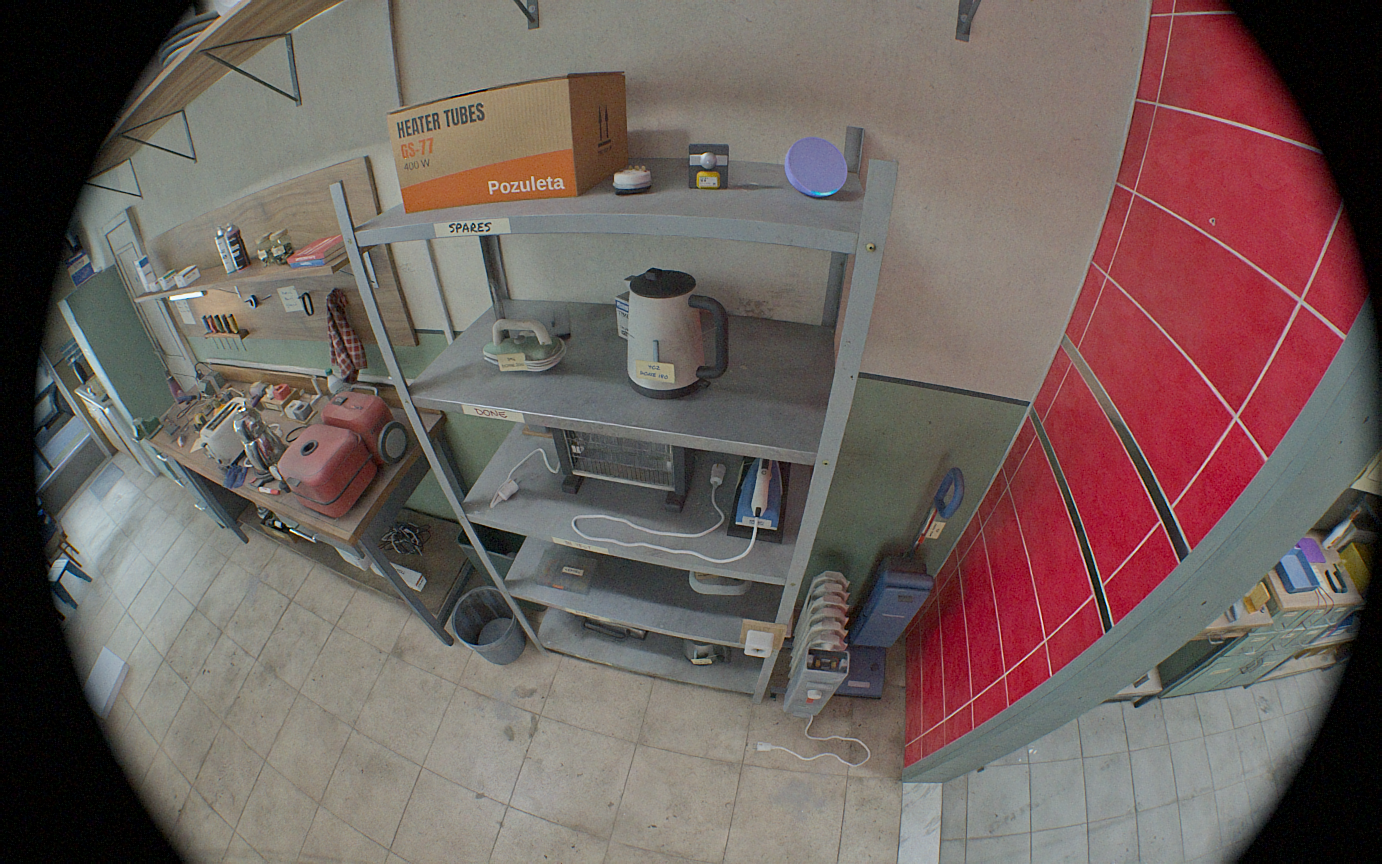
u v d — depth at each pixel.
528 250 1.155
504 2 0.717
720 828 1.348
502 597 1.814
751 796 1.440
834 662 1.316
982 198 0.853
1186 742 1.262
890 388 1.228
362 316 1.375
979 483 1.377
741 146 0.902
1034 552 1.028
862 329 0.642
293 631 1.730
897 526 1.575
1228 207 0.405
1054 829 1.171
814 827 1.339
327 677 1.600
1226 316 0.445
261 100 0.855
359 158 0.983
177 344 1.782
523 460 1.341
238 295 1.412
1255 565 0.408
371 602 1.932
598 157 0.726
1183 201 0.513
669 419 0.873
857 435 1.354
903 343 1.134
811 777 1.488
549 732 1.594
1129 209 0.684
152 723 1.092
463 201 0.695
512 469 1.314
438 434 1.658
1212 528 0.453
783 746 1.587
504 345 0.974
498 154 0.637
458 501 1.207
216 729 1.230
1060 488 0.956
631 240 1.095
